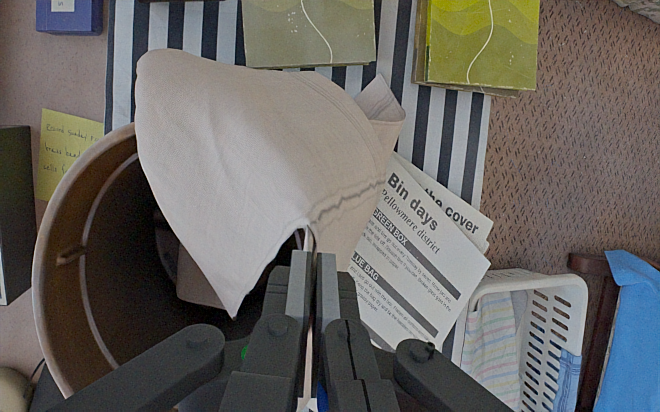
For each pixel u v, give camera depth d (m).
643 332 1.186
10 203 0.327
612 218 1.421
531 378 1.461
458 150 0.403
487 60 0.365
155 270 0.340
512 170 1.291
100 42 0.361
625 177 1.404
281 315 0.104
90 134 0.372
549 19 1.229
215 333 0.094
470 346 1.072
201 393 0.088
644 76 1.350
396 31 0.369
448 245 0.406
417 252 0.400
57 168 0.370
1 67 0.341
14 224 0.334
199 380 0.086
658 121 1.399
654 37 1.333
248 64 0.323
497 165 1.275
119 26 0.315
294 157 0.180
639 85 1.351
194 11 0.328
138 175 0.263
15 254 0.336
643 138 1.394
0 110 0.347
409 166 0.389
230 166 0.185
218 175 0.188
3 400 0.360
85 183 0.202
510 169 1.288
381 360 0.104
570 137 1.320
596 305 1.474
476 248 0.414
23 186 0.348
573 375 1.189
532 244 1.358
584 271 1.358
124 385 0.077
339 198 0.188
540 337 1.323
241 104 0.192
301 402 0.215
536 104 1.269
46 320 0.197
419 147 0.394
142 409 0.074
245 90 0.209
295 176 0.174
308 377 0.193
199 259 0.223
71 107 0.365
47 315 0.199
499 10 0.360
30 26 0.342
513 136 1.270
